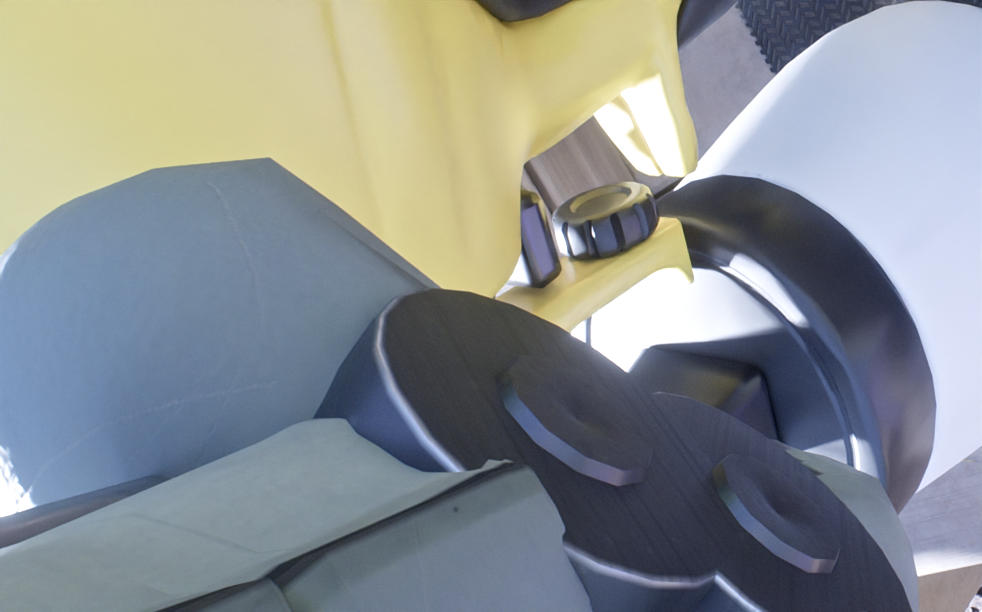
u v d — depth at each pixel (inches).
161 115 4.06
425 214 5.16
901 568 2.23
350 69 4.66
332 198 4.70
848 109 9.42
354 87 4.69
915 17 10.71
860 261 8.31
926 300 8.60
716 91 13.85
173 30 4.01
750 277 7.96
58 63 3.77
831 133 9.17
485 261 5.67
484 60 5.51
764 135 9.32
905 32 10.42
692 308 8.42
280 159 4.46
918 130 9.35
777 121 9.47
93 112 3.90
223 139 4.25
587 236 7.34
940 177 9.12
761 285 7.93
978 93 9.86
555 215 7.52
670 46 7.45
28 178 3.87
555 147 14.34
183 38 4.04
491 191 5.64
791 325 7.96
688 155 7.92
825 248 8.22
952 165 9.24
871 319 8.10
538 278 6.92
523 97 6.18
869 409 7.87
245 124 4.30
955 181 9.18
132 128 4.01
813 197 8.64
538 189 14.19
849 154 8.99
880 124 9.29
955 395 8.86
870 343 8.02
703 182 8.87
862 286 8.19
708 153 9.79
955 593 51.61
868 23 10.88
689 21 7.63
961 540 14.53
